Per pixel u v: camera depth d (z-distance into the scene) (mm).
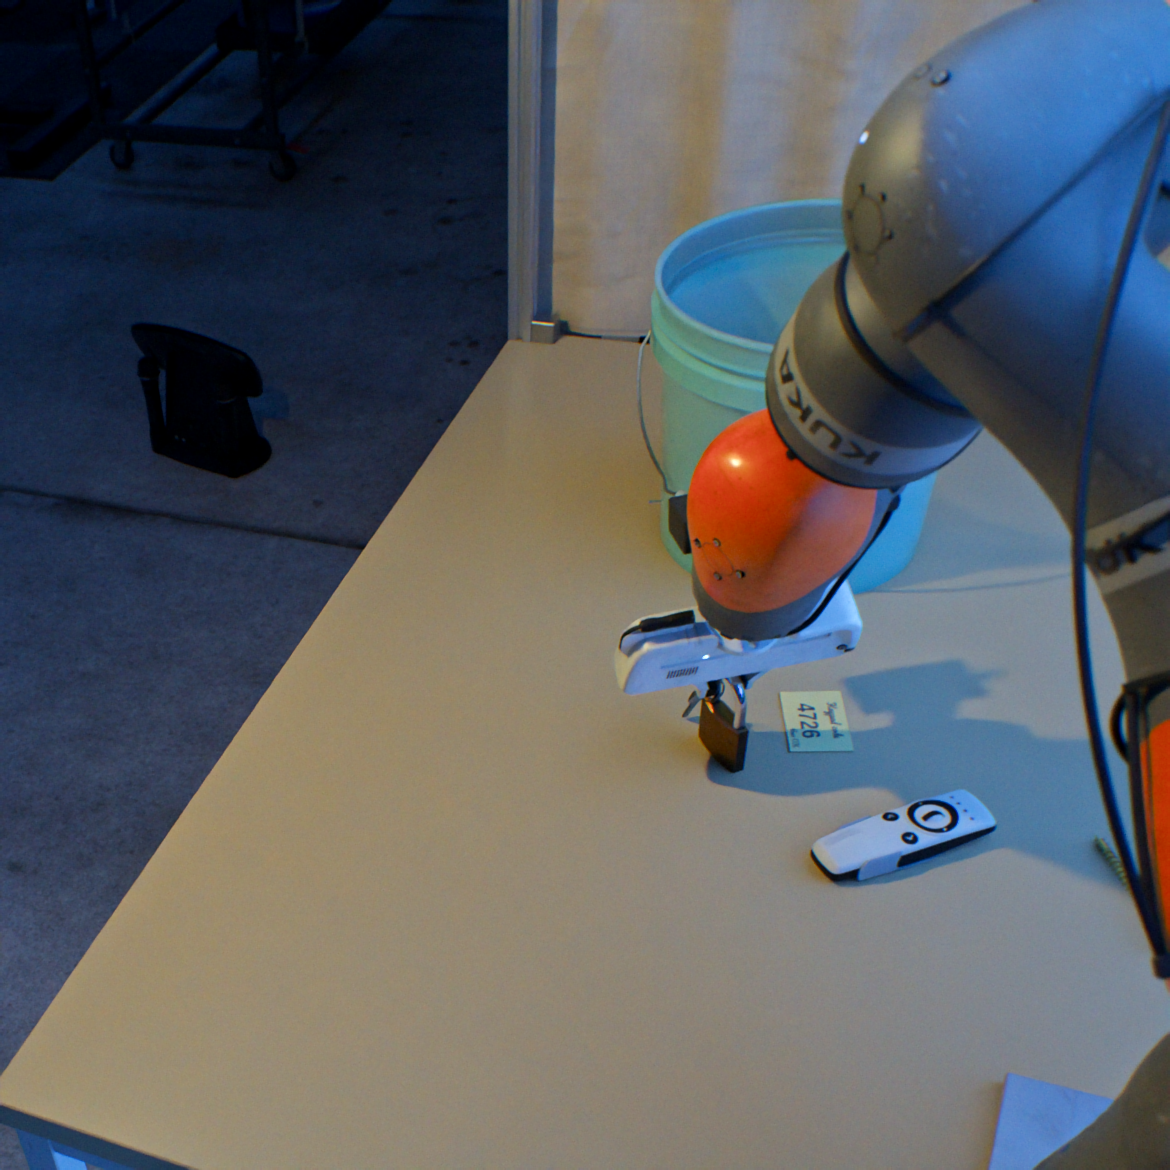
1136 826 812
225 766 1556
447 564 1745
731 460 1142
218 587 3235
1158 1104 945
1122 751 857
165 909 1432
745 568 1181
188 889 1446
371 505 3377
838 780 1449
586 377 1984
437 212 4316
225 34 4897
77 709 3014
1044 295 765
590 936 1354
